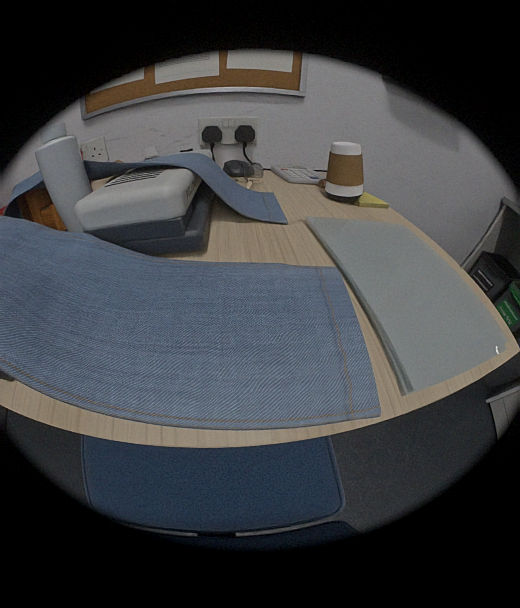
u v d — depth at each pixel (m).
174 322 0.125
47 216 0.188
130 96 0.237
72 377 0.079
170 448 0.260
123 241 0.150
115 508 0.151
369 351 0.117
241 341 0.118
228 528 0.158
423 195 0.540
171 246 0.162
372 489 0.440
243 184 0.347
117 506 0.156
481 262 0.749
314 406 0.092
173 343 0.114
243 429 0.084
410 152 0.408
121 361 0.099
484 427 0.503
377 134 0.376
